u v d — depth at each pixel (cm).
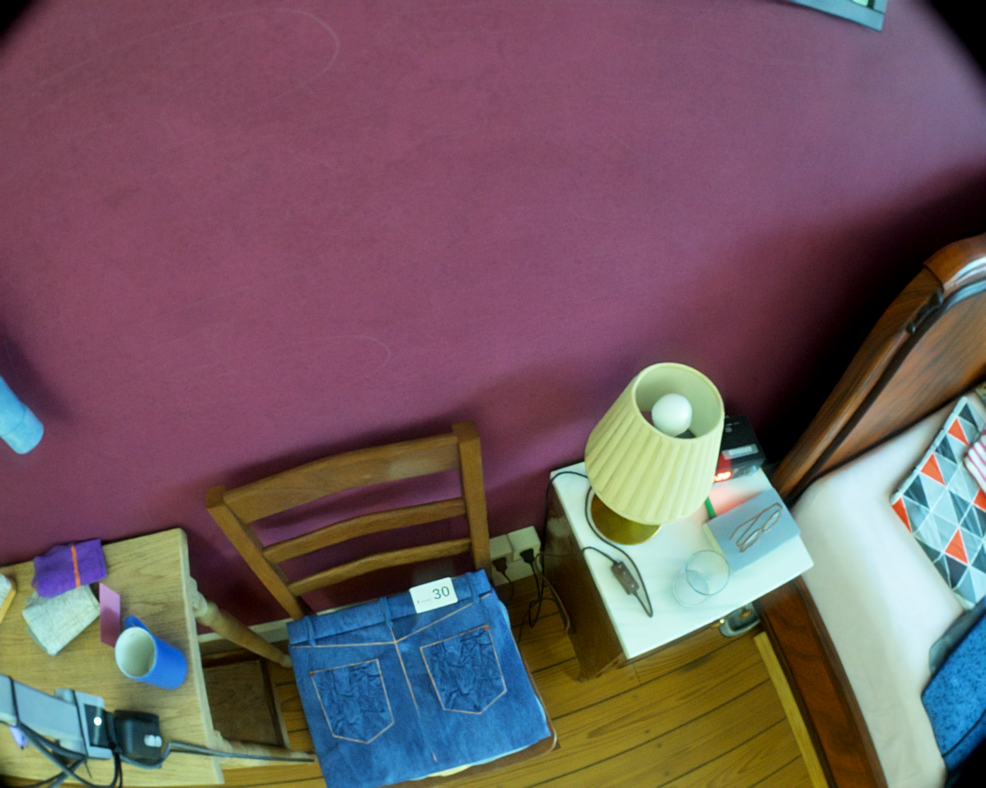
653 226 64.7
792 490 105.4
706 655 135.9
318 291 57.5
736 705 125.6
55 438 58.5
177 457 70.4
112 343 51.9
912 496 92.6
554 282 67.7
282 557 83.5
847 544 91.7
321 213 50.1
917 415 109.8
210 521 85.6
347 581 121.8
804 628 101.3
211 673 116.6
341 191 49.0
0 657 62.0
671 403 71.4
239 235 48.6
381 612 87.1
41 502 66.7
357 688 78.8
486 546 95.7
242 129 40.2
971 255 56.1
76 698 47.3
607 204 60.0
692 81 48.5
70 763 53.4
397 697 78.2
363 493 92.9
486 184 53.5
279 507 75.8
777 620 112.1
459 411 82.9
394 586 132.6
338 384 70.1
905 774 66.1
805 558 89.7
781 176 62.9
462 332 69.8
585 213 60.2
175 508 79.6
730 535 91.6
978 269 58.4
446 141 48.1
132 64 30.9
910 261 91.2
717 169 59.5
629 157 55.2
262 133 41.3
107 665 65.3
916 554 86.7
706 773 114.3
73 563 72.0
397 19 36.8
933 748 61.0
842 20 42.6
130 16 27.4
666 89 48.8
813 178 64.5
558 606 130.3
